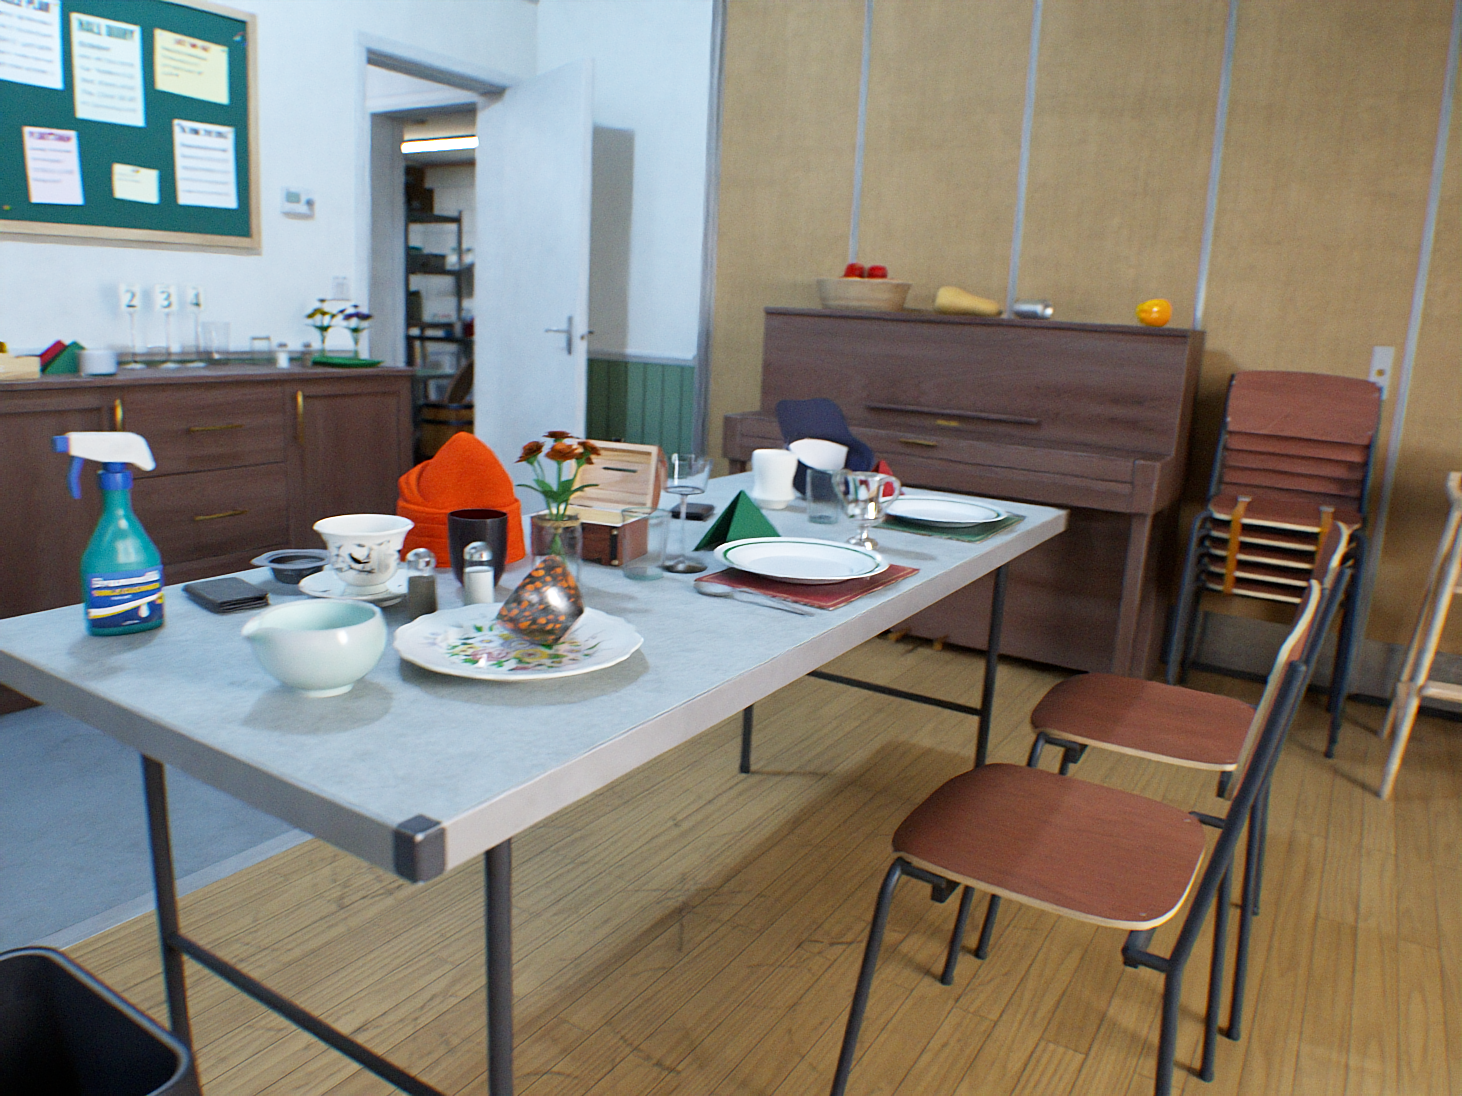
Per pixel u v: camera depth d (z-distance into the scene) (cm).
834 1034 167.3
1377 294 312.6
